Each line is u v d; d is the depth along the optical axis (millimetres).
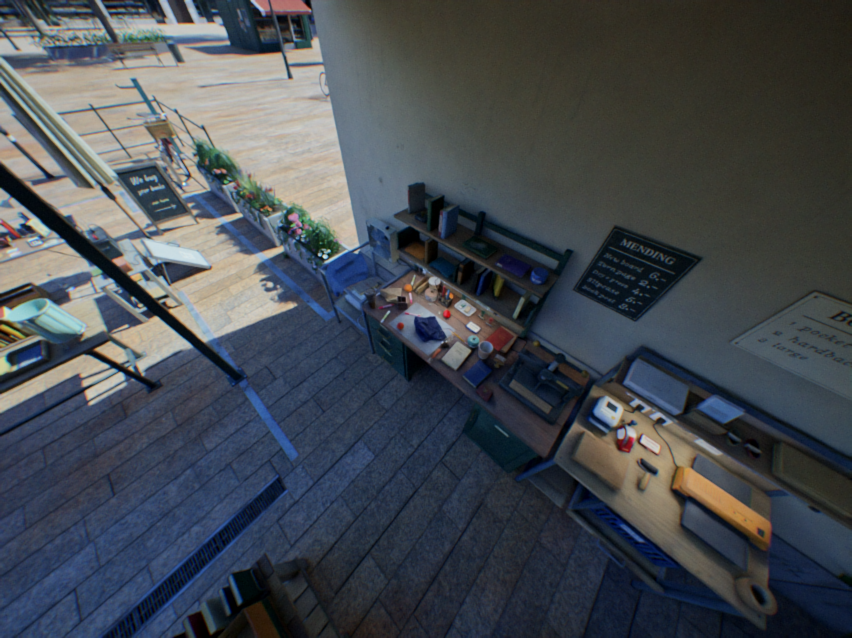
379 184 2294
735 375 1272
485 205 1689
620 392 1720
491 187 1590
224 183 4387
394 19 1426
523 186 1456
